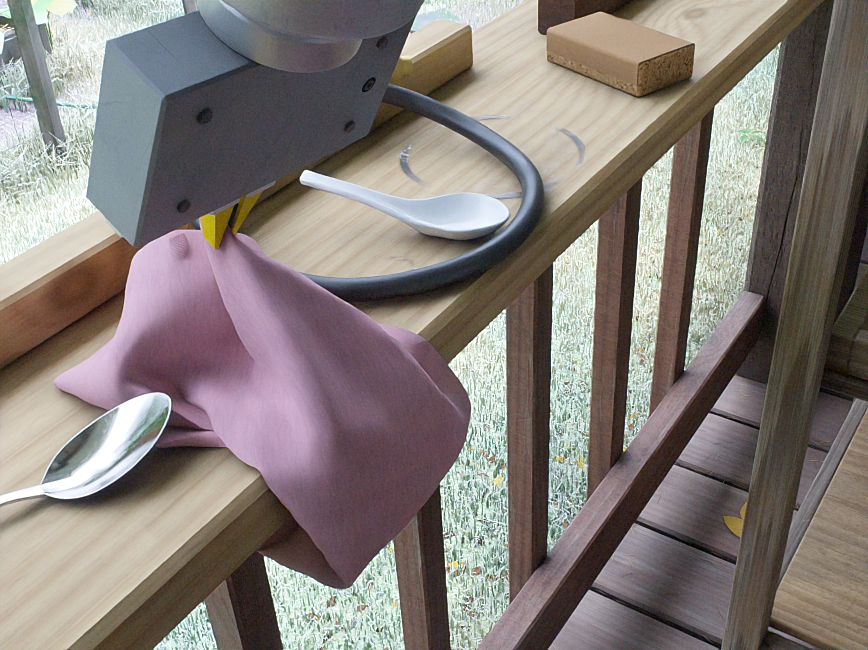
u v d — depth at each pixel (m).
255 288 0.485
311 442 0.479
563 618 1.250
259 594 0.744
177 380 0.520
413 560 0.969
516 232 0.618
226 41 0.375
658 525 1.507
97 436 0.491
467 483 2.835
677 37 0.902
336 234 0.654
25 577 0.433
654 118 0.769
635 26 0.847
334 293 0.578
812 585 1.194
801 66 1.440
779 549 1.057
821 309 0.880
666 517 1.517
